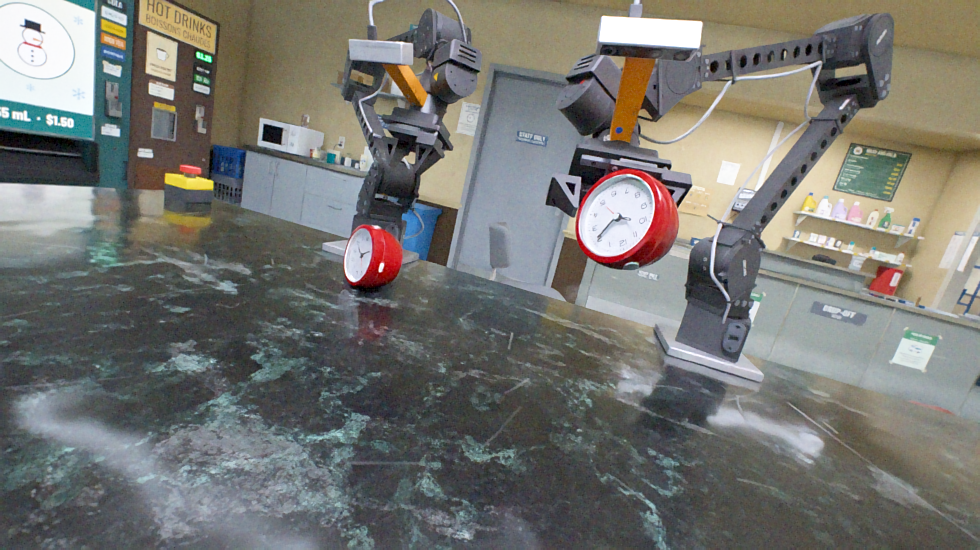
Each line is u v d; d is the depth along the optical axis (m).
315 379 0.346
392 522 0.226
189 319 0.395
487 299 0.710
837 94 0.655
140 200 0.828
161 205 0.827
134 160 2.816
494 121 3.674
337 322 0.471
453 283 0.762
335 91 3.959
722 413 0.470
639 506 0.285
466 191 3.748
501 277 3.874
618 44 0.361
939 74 2.750
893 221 4.795
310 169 3.560
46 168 2.338
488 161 3.743
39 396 0.255
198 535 0.193
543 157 3.608
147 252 0.546
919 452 0.492
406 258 0.820
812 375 0.715
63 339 0.317
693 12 2.977
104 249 0.521
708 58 0.504
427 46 0.607
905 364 3.080
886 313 3.064
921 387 3.076
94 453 0.224
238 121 4.281
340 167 3.450
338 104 3.971
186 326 0.381
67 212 0.637
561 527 0.251
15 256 0.441
